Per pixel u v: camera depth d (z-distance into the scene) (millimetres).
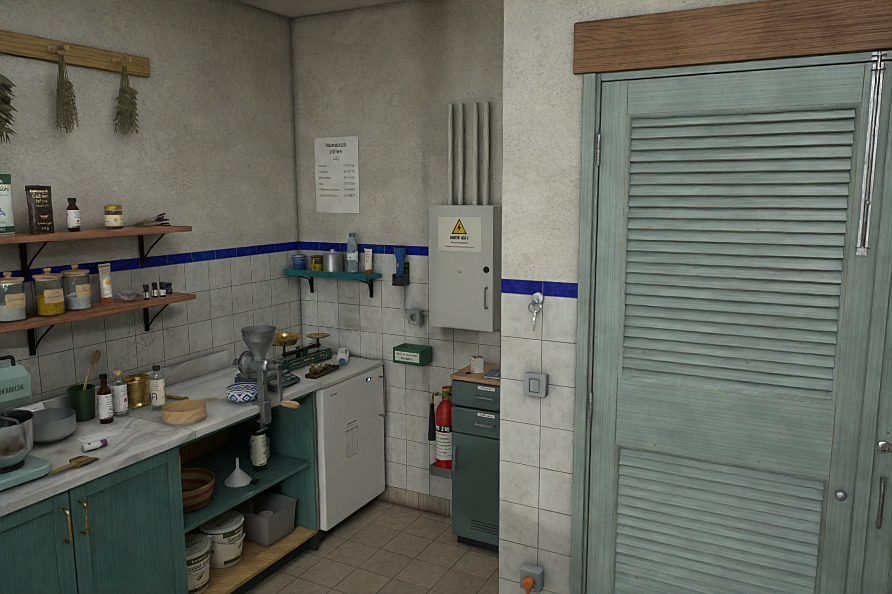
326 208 3965
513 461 2441
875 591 1957
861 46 1787
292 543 3361
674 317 2123
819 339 1947
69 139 2805
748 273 2012
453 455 3467
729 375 2074
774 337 1998
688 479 2178
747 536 2113
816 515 2017
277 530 3370
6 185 2493
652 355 2174
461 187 3495
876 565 1947
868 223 1842
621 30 2058
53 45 2701
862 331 1885
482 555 3454
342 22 3748
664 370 2159
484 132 3394
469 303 3474
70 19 2774
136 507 2507
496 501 3387
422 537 3636
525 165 2271
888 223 1814
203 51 3375
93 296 2946
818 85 1855
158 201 3205
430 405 3724
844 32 1800
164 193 3232
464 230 3431
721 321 2060
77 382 2909
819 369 1963
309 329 4149
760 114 1943
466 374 3413
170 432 2668
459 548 3523
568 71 2163
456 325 3526
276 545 3343
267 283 3885
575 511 2336
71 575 2291
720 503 2133
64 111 2721
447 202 3600
